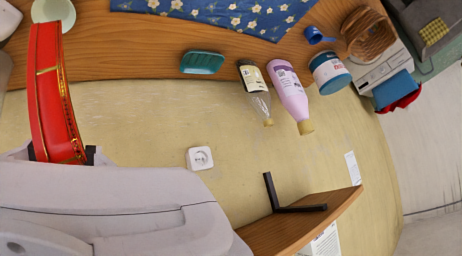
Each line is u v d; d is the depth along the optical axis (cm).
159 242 5.7
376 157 104.9
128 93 47.5
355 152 88.8
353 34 37.2
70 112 10.1
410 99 87.4
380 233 74.7
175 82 55.6
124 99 46.3
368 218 72.9
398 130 122.0
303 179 61.6
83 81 42.5
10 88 27.4
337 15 38.0
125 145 41.8
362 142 99.3
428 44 56.8
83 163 10.9
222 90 62.2
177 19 33.3
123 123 43.7
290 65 57.4
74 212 5.3
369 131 114.6
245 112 62.4
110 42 32.9
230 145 54.5
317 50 54.3
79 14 23.0
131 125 44.4
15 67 23.6
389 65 91.6
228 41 43.8
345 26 35.6
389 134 132.1
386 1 83.7
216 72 56.3
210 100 58.3
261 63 56.8
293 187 58.1
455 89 57.6
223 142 54.0
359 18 34.2
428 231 64.4
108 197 6.9
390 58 89.2
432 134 85.5
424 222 78.7
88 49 31.8
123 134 42.6
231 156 53.1
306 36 43.5
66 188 6.0
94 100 42.2
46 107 8.9
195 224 7.4
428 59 79.7
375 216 77.4
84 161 10.8
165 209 8.1
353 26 36.7
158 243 5.7
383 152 118.4
